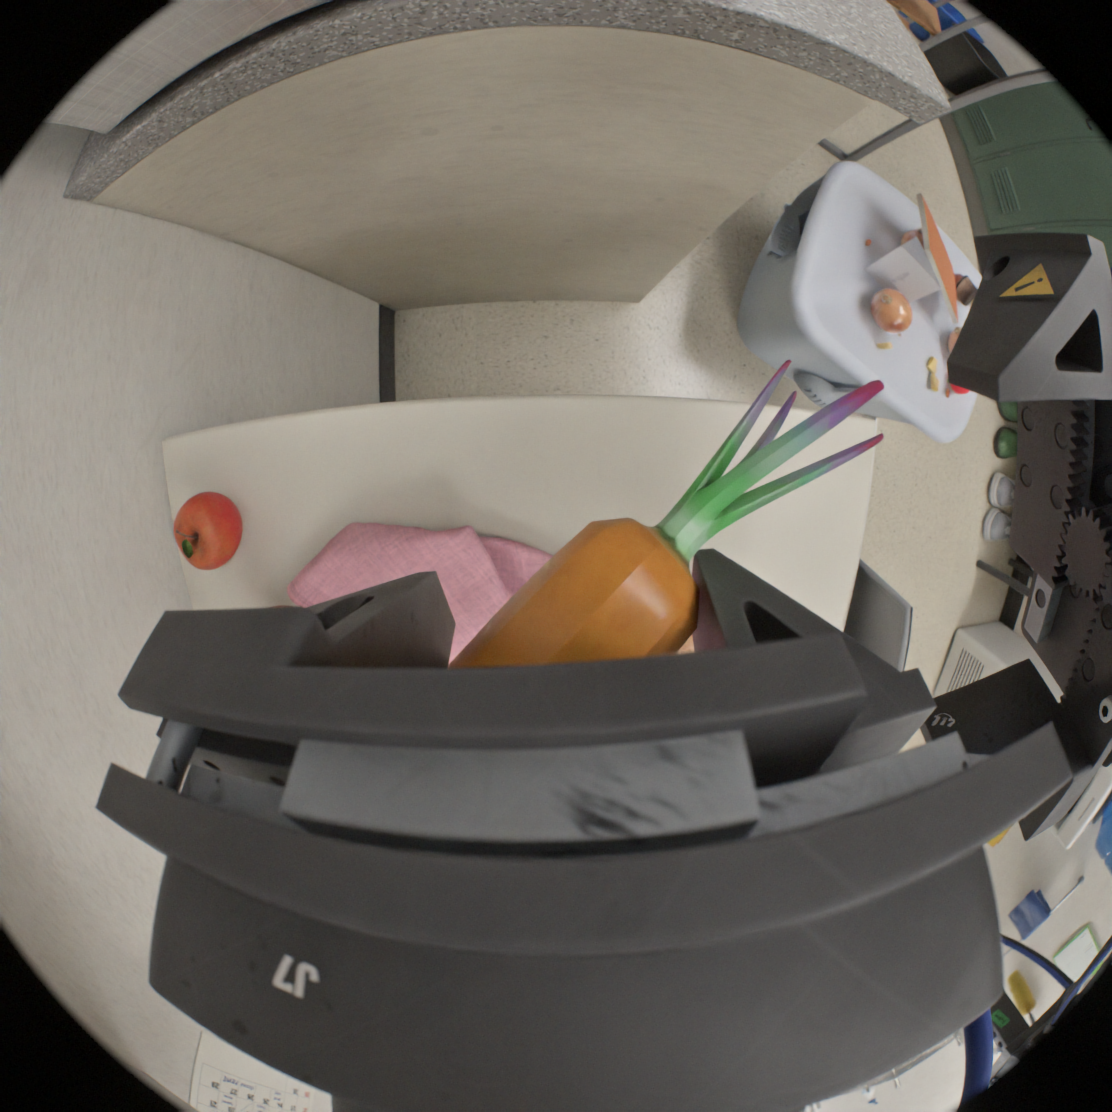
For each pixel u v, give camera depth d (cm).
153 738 26.9
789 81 13.9
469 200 37.8
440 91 17.7
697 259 90.9
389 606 7.0
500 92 18.8
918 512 113.1
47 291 10.9
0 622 10.9
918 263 48.4
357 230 41.2
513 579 34.1
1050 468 6.6
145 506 28.7
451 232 47.2
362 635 6.0
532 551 32.3
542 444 31.4
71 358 16.4
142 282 22.1
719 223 42.5
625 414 30.9
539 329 96.1
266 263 41.8
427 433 30.8
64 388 16.4
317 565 31.6
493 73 16.4
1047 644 8.5
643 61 15.0
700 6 8.8
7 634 11.5
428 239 48.7
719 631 7.4
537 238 51.8
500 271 68.0
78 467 19.7
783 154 23.8
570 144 26.9
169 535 32.4
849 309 61.2
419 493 32.2
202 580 33.7
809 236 56.1
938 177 74.7
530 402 30.4
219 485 31.0
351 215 36.5
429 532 29.5
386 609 6.9
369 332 80.6
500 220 44.5
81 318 16.1
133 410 25.6
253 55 7.5
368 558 30.9
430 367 97.8
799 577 35.4
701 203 37.4
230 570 33.5
